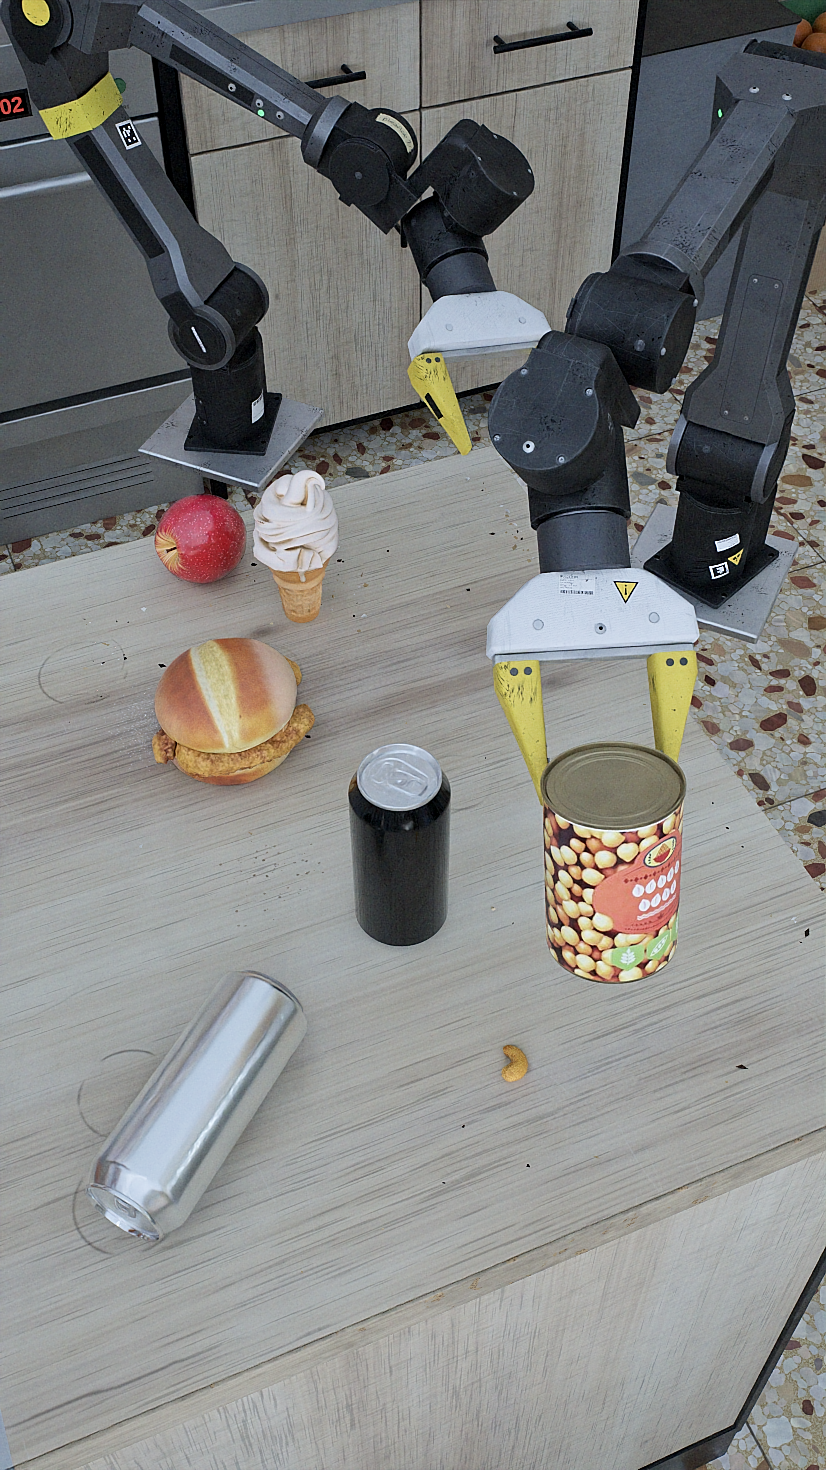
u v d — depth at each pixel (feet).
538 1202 2.929
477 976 3.281
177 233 4.076
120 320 7.803
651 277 2.642
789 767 7.549
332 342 8.431
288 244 7.876
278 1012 2.999
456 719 3.801
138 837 3.552
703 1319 3.929
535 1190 2.946
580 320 2.613
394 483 4.449
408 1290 2.814
